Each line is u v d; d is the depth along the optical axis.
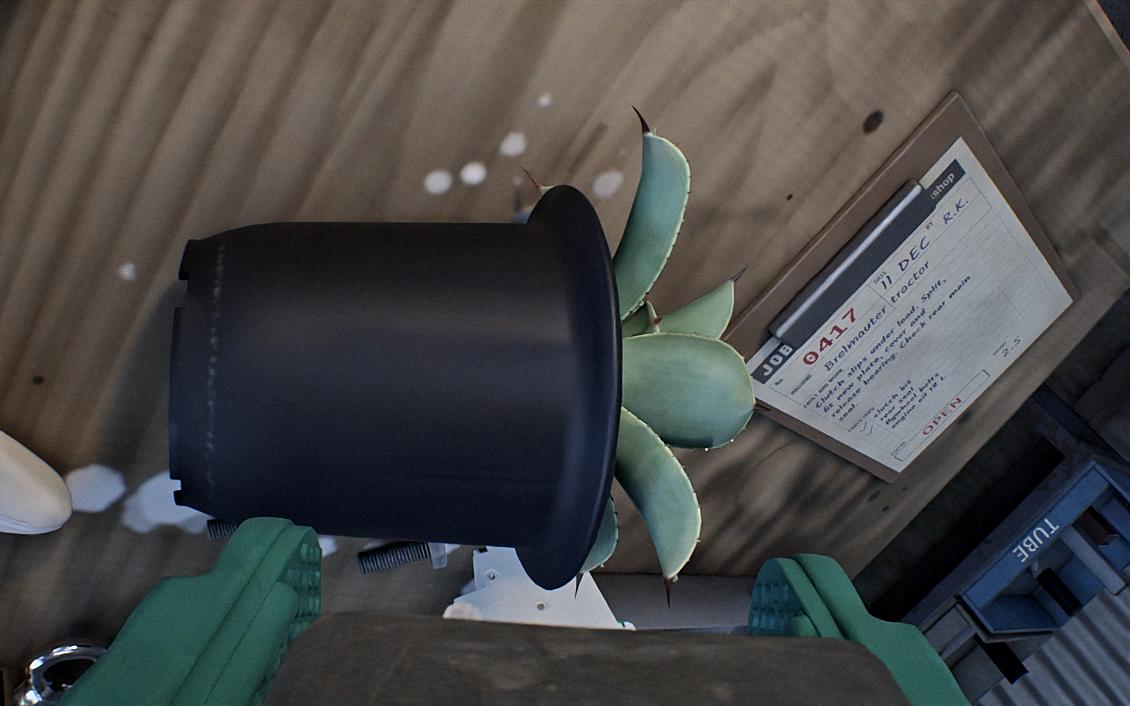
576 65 0.288
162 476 0.321
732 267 0.383
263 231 0.240
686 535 0.236
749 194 0.359
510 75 0.280
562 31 0.278
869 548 0.646
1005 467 2.486
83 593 0.341
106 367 0.283
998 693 2.353
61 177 0.238
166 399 0.301
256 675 0.098
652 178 0.242
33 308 0.258
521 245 0.250
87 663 0.368
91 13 0.215
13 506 0.272
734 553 0.554
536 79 0.285
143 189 0.251
